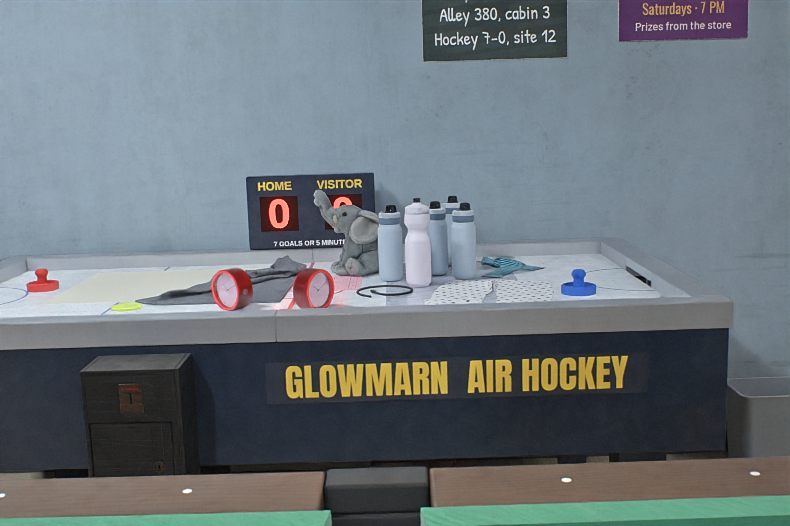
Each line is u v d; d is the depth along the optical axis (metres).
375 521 1.192
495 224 3.231
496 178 3.205
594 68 3.143
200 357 2.130
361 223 2.809
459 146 3.186
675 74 3.146
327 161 3.195
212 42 3.128
